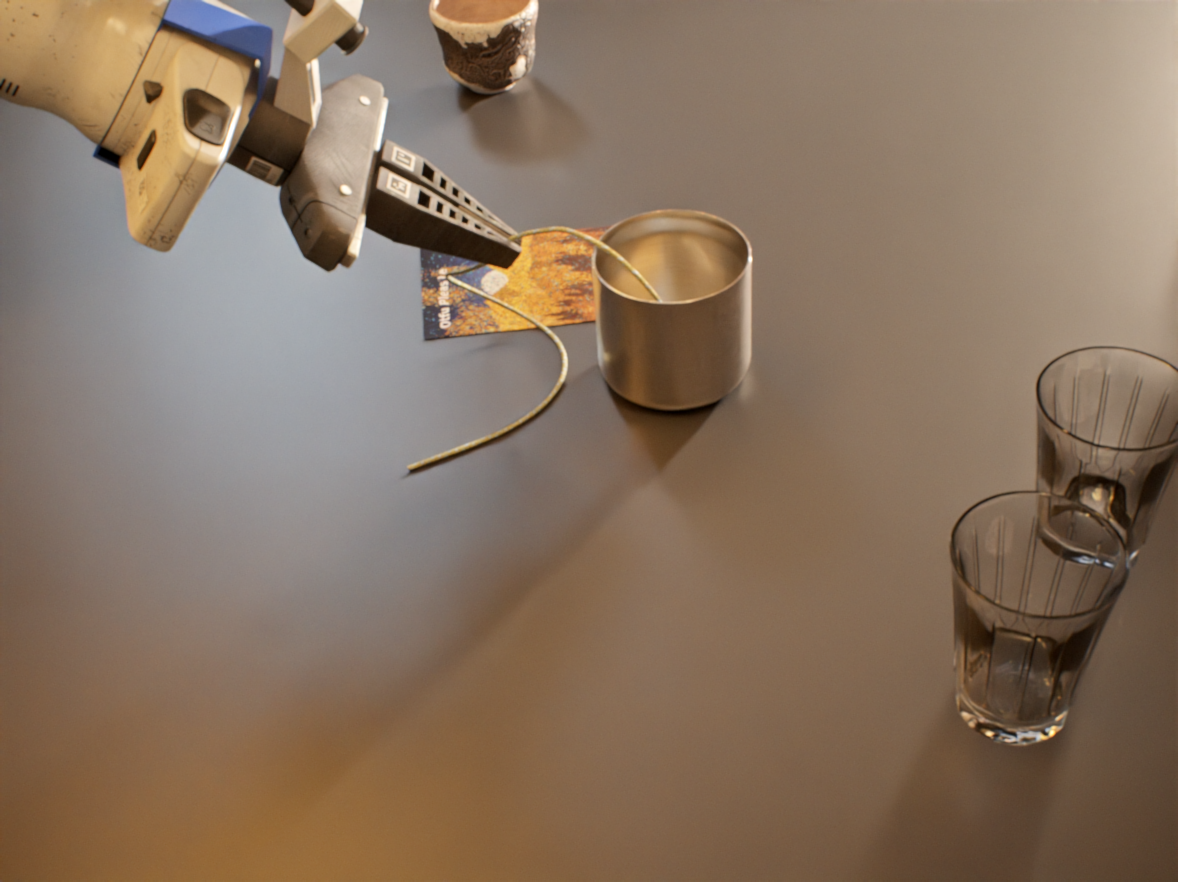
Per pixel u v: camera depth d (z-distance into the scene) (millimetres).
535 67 1164
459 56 1106
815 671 736
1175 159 1027
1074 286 936
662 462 846
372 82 842
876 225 993
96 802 706
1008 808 675
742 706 724
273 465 863
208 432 886
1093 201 998
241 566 808
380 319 953
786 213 1008
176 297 982
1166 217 981
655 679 738
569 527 814
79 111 739
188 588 799
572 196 1037
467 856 674
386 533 819
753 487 828
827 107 1099
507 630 766
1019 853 659
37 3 706
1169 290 928
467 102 1133
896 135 1068
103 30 721
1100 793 678
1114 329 904
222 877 673
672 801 688
